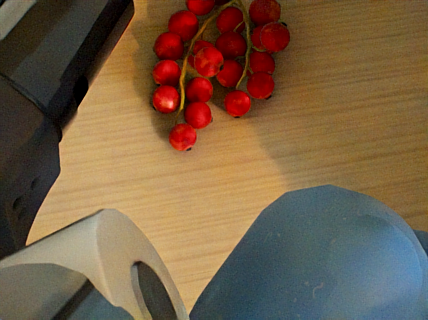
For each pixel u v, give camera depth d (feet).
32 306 0.179
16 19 0.375
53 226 0.781
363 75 0.909
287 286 0.267
